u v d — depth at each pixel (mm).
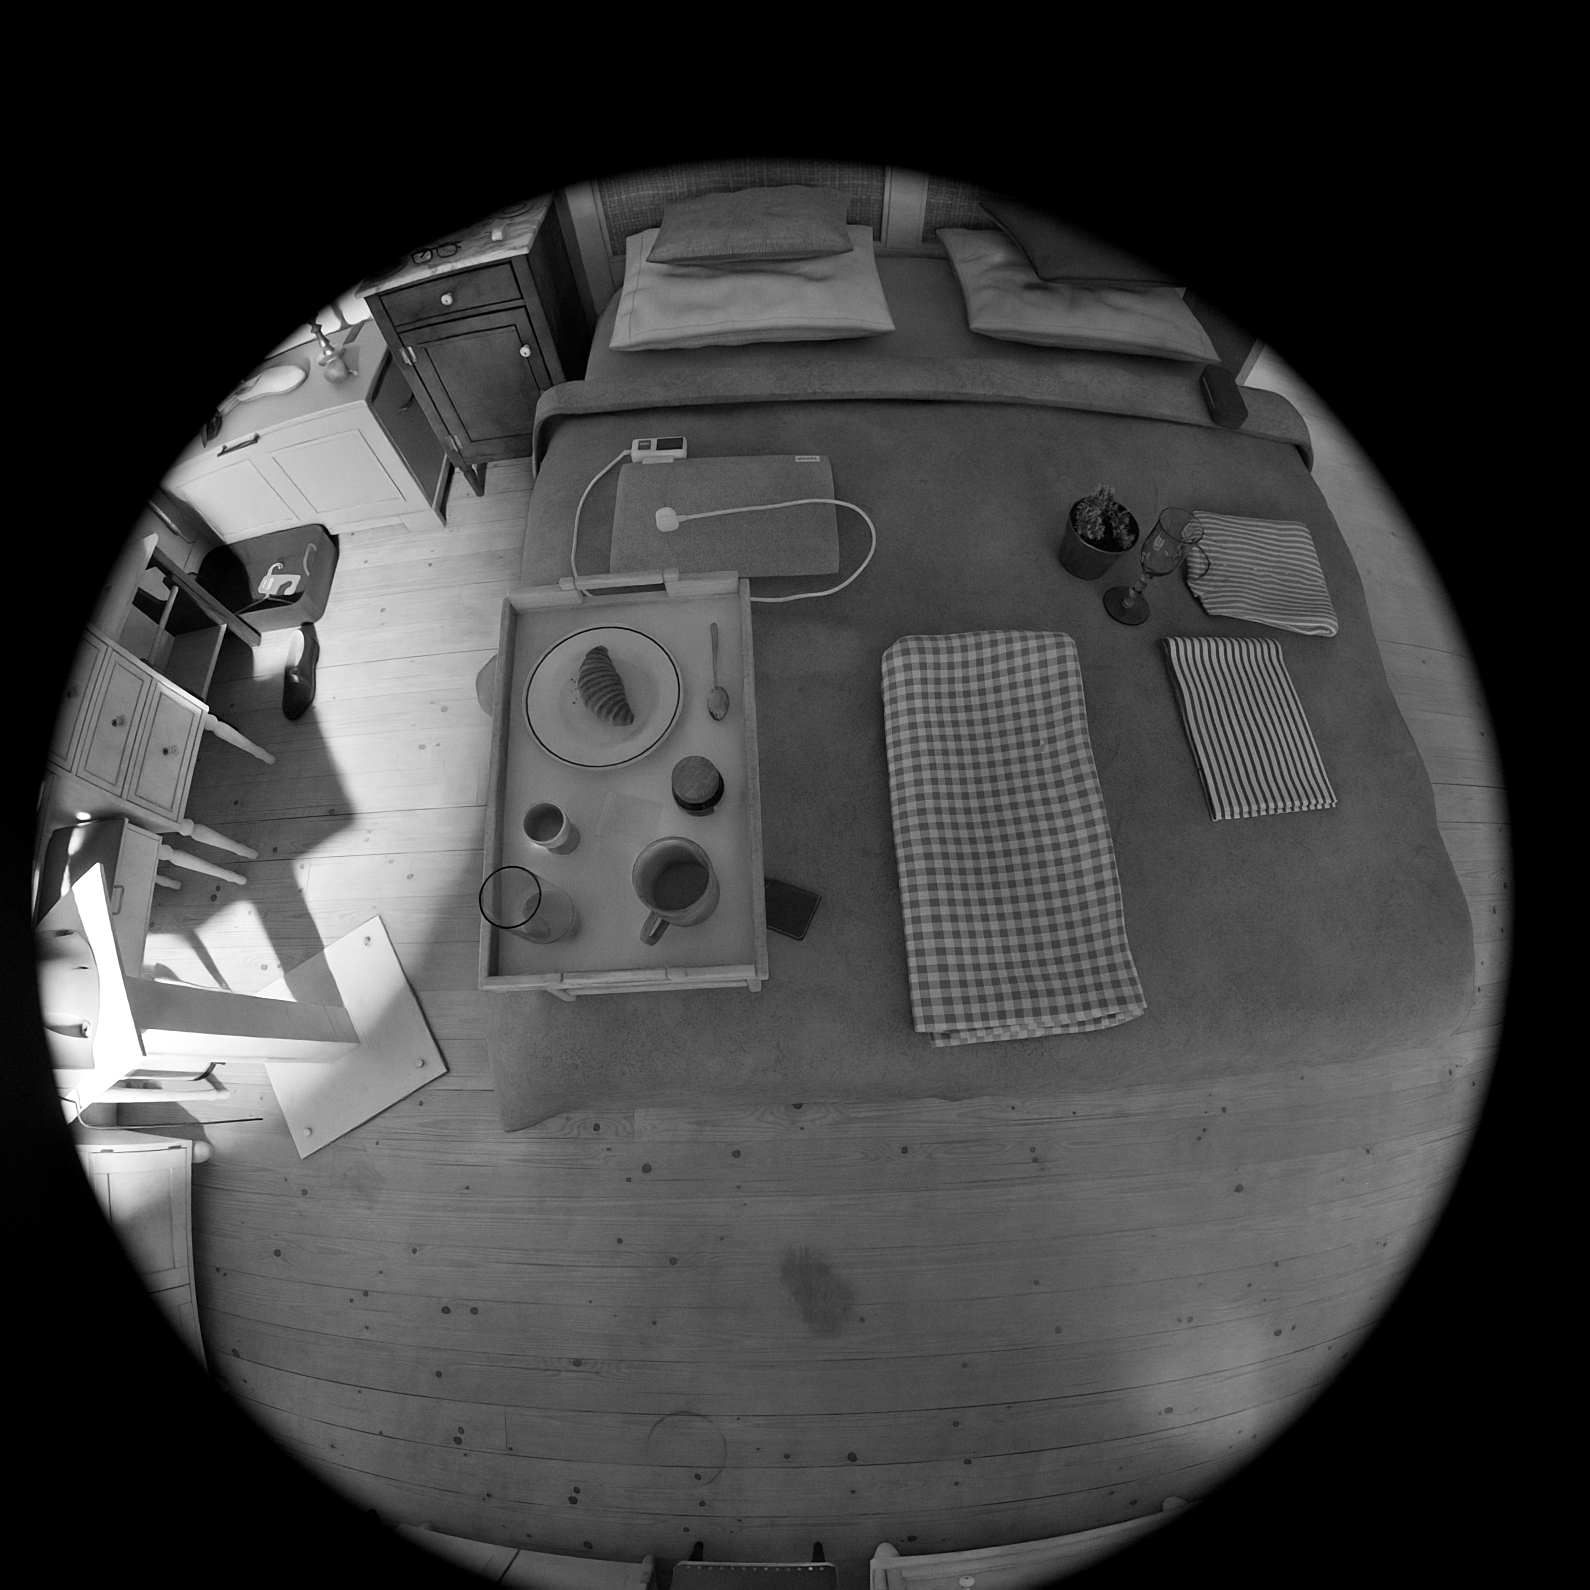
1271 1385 1231
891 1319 1316
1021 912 918
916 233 1382
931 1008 869
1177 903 949
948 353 1314
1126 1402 1249
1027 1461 1229
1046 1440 1239
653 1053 924
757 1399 1284
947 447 1151
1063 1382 1268
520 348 1406
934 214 1330
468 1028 1491
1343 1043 929
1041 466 1144
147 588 1573
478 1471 1251
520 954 722
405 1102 1454
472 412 1573
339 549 1854
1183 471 1146
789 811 994
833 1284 1338
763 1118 1425
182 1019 986
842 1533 1206
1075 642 1054
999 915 918
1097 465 1151
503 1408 1288
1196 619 1060
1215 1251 1318
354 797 1644
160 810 1287
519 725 781
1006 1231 1351
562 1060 928
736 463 1134
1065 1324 1298
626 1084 942
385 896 1575
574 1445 1267
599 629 788
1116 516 976
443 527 1847
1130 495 1136
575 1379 1302
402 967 1531
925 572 1084
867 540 1104
